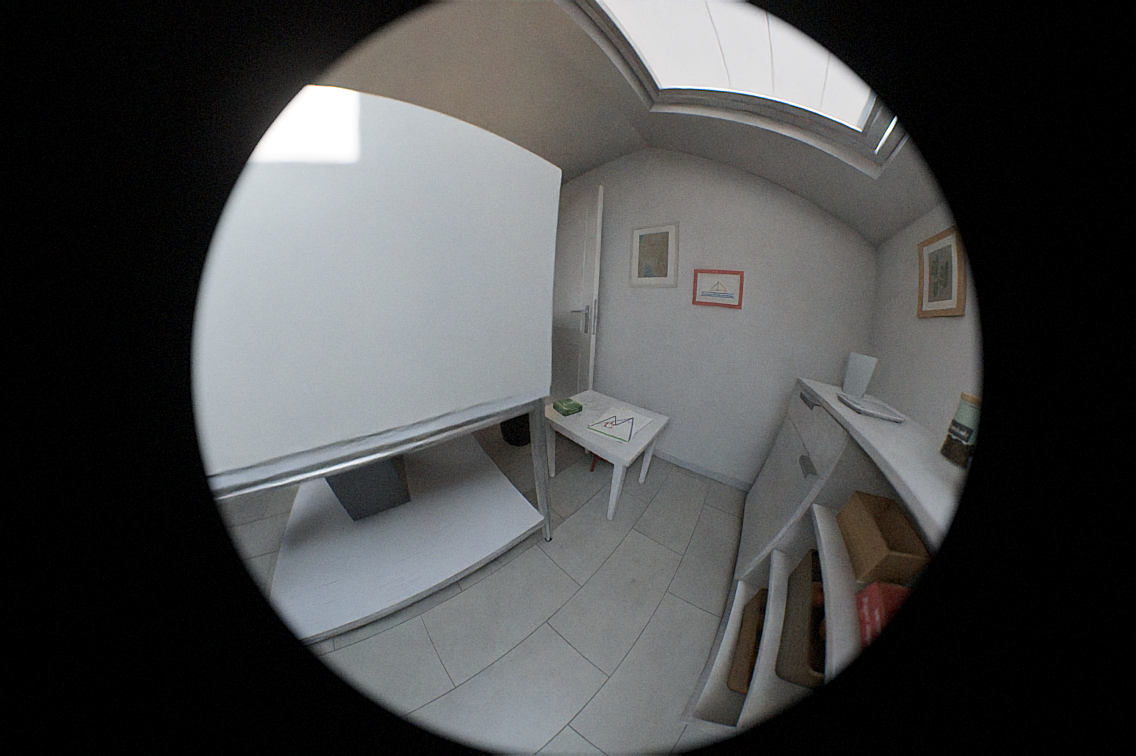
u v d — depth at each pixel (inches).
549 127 33.01
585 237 51.24
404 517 20.07
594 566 25.05
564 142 39.31
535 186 14.35
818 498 11.18
